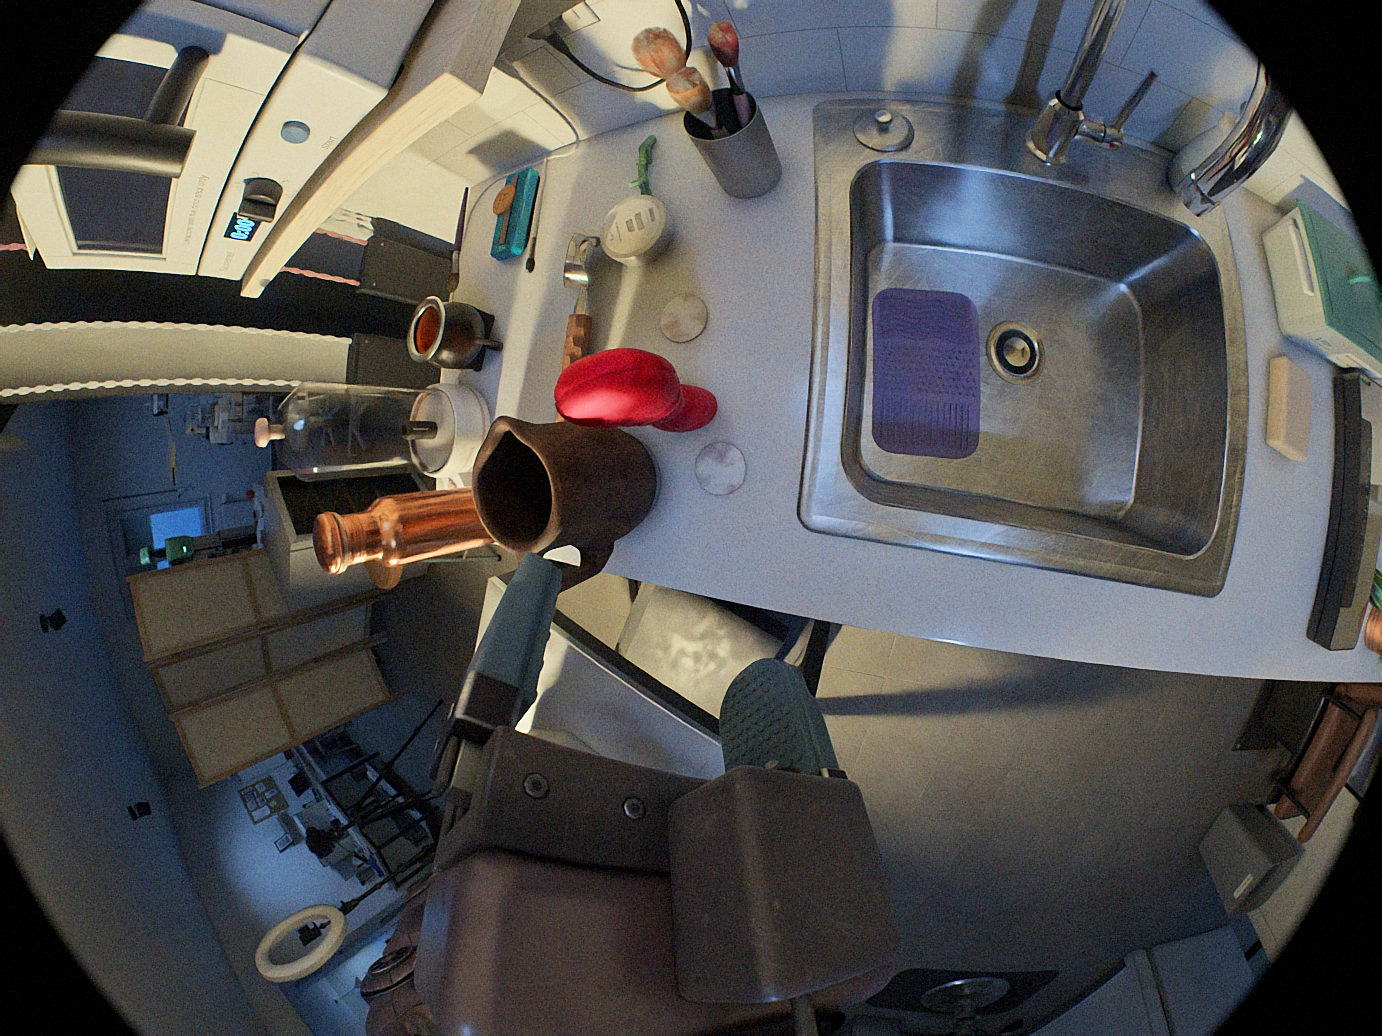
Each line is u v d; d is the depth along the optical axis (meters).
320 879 2.013
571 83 0.322
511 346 0.533
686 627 1.139
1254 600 0.172
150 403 1.720
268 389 1.234
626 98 0.355
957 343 0.444
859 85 0.282
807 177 0.343
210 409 2.099
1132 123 0.140
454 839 0.055
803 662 0.823
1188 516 0.249
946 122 0.262
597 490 0.348
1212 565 0.207
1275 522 0.151
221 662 1.349
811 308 0.371
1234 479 0.183
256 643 1.545
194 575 1.270
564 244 0.476
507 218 0.477
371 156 0.143
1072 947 0.831
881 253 0.466
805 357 0.382
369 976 0.123
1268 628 0.156
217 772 1.184
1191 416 0.240
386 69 0.095
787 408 0.398
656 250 0.412
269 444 3.380
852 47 0.228
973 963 1.094
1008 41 0.143
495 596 0.629
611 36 0.249
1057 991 0.813
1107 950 0.710
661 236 0.396
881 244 0.460
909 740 1.208
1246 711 0.526
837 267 0.350
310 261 0.691
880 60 0.235
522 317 0.519
